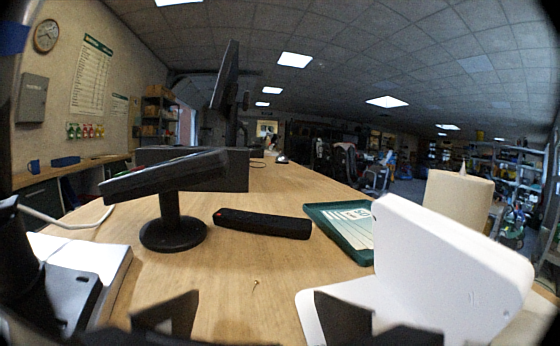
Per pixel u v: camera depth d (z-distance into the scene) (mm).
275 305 124
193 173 174
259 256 194
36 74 368
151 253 165
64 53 600
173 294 118
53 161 675
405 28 1392
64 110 830
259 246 215
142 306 94
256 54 2901
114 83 1561
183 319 72
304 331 95
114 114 1704
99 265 102
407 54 1963
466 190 103
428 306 67
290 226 239
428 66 2044
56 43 439
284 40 2356
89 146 1293
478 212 93
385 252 120
